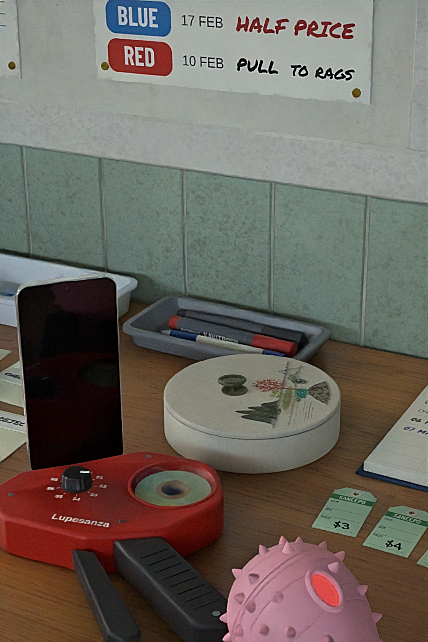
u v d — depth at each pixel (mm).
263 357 1080
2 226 1364
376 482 953
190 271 1266
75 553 825
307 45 1115
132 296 1314
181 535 848
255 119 1170
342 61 1104
